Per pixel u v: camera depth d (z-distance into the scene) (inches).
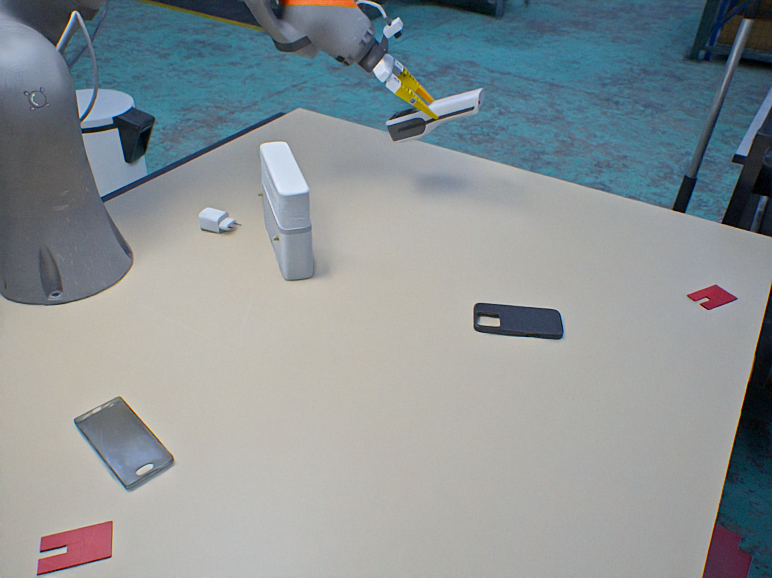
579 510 34.43
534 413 39.82
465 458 36.88
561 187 63.90
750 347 45.56
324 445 37.26
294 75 173.63
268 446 37.06
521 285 50.49
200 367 41.99
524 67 185.82
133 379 40.93
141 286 48.65
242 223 56.37
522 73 181.57
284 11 50.09
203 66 176.57
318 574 31.07
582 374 42.74
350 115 152.98
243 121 147.81
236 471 35.62
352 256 52.88
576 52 198.93
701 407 40.77
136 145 90.60
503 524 33.59
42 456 36.01
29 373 41.05
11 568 30.85
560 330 45.56
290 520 33.33
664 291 50.53
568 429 38.90
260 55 185.94
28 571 30.76
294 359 42.89
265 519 33.32
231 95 160.34
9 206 43.54
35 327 44.55
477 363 43.22
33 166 41.64
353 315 46.79
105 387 40.30
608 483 35.89
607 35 215.03
